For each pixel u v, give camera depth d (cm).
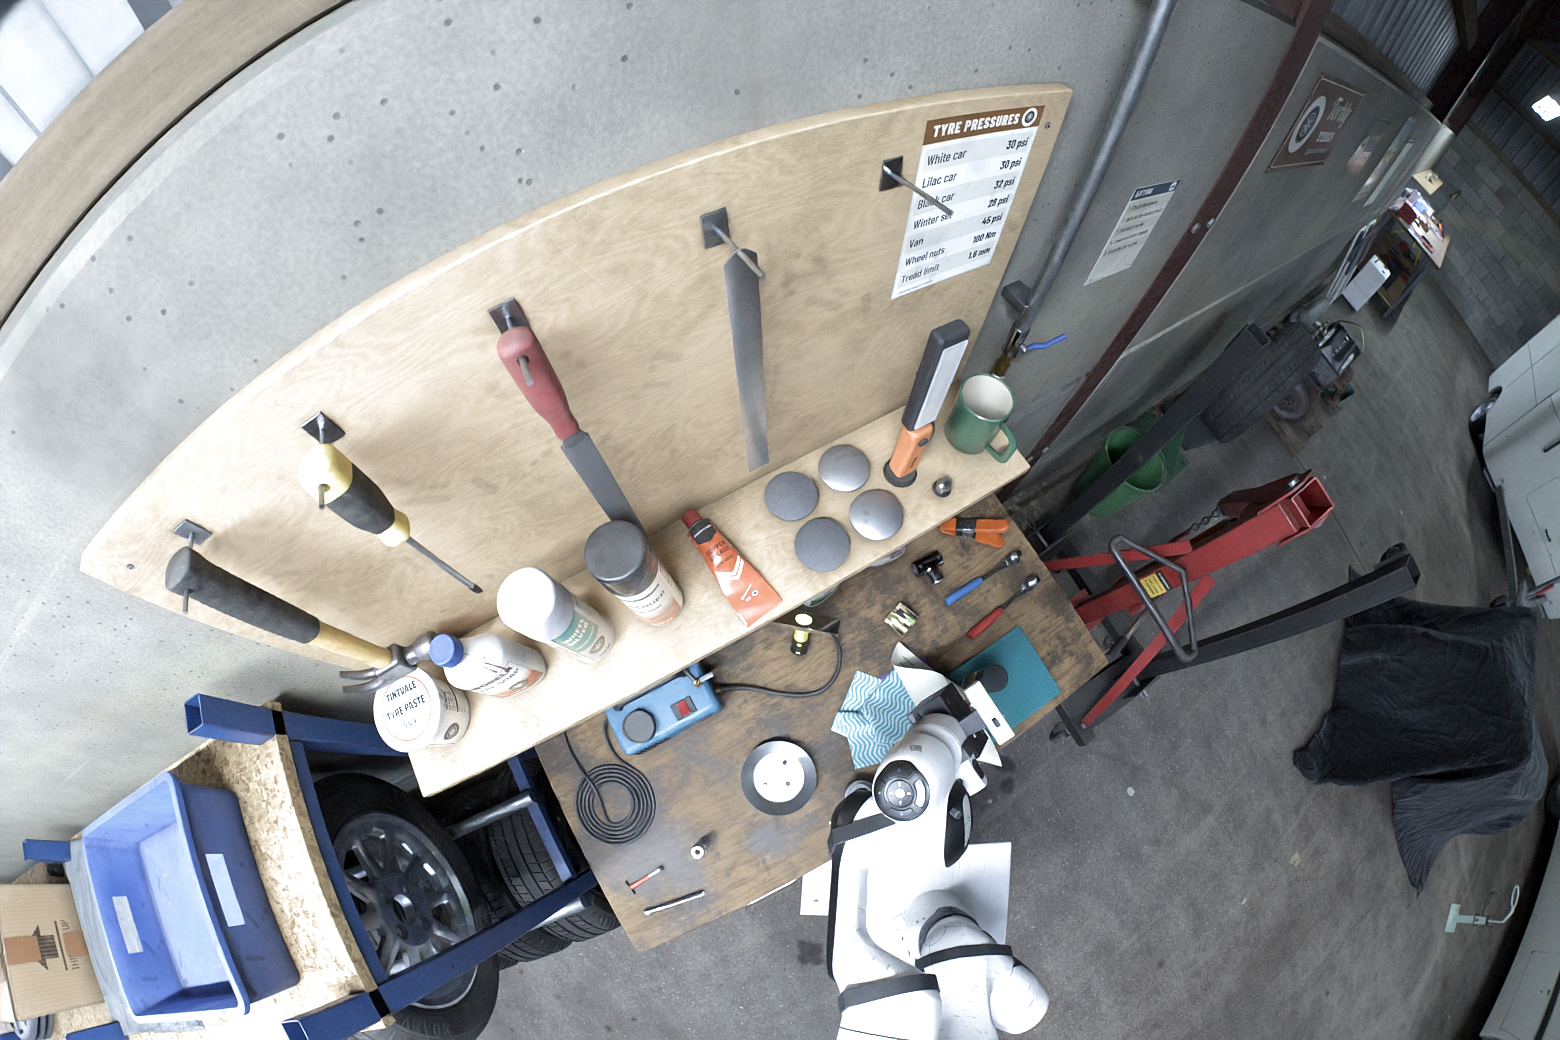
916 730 66.4
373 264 25.7
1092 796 174.0
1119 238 70.3
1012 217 51.2
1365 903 129.8
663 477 62.0
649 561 51.7
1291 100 51.7
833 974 49.6
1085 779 176.8
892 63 31.1
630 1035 143.3
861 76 31.3
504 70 20.8
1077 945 151.2
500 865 113.8
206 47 12.7
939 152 38.7
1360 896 132.5
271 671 50.3
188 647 37.4
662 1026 145.3
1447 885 113.7
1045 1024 138.8
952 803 57.4
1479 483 222.7
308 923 38.9
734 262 34.7
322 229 21.8
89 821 39.8
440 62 18.4
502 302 31.9
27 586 16.8
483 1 16.8
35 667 20.2
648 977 153.3
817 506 73.4
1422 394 256.8
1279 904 143.0
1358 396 250.2
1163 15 26.8
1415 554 202.9
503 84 21.5
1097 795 174.0
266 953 33.2
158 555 26.3
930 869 99.0
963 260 54.3
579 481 53.8
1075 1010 139.7
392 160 21.4
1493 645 92.0
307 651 49.0
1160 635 124.1
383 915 68.1
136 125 12.4
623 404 47.7
